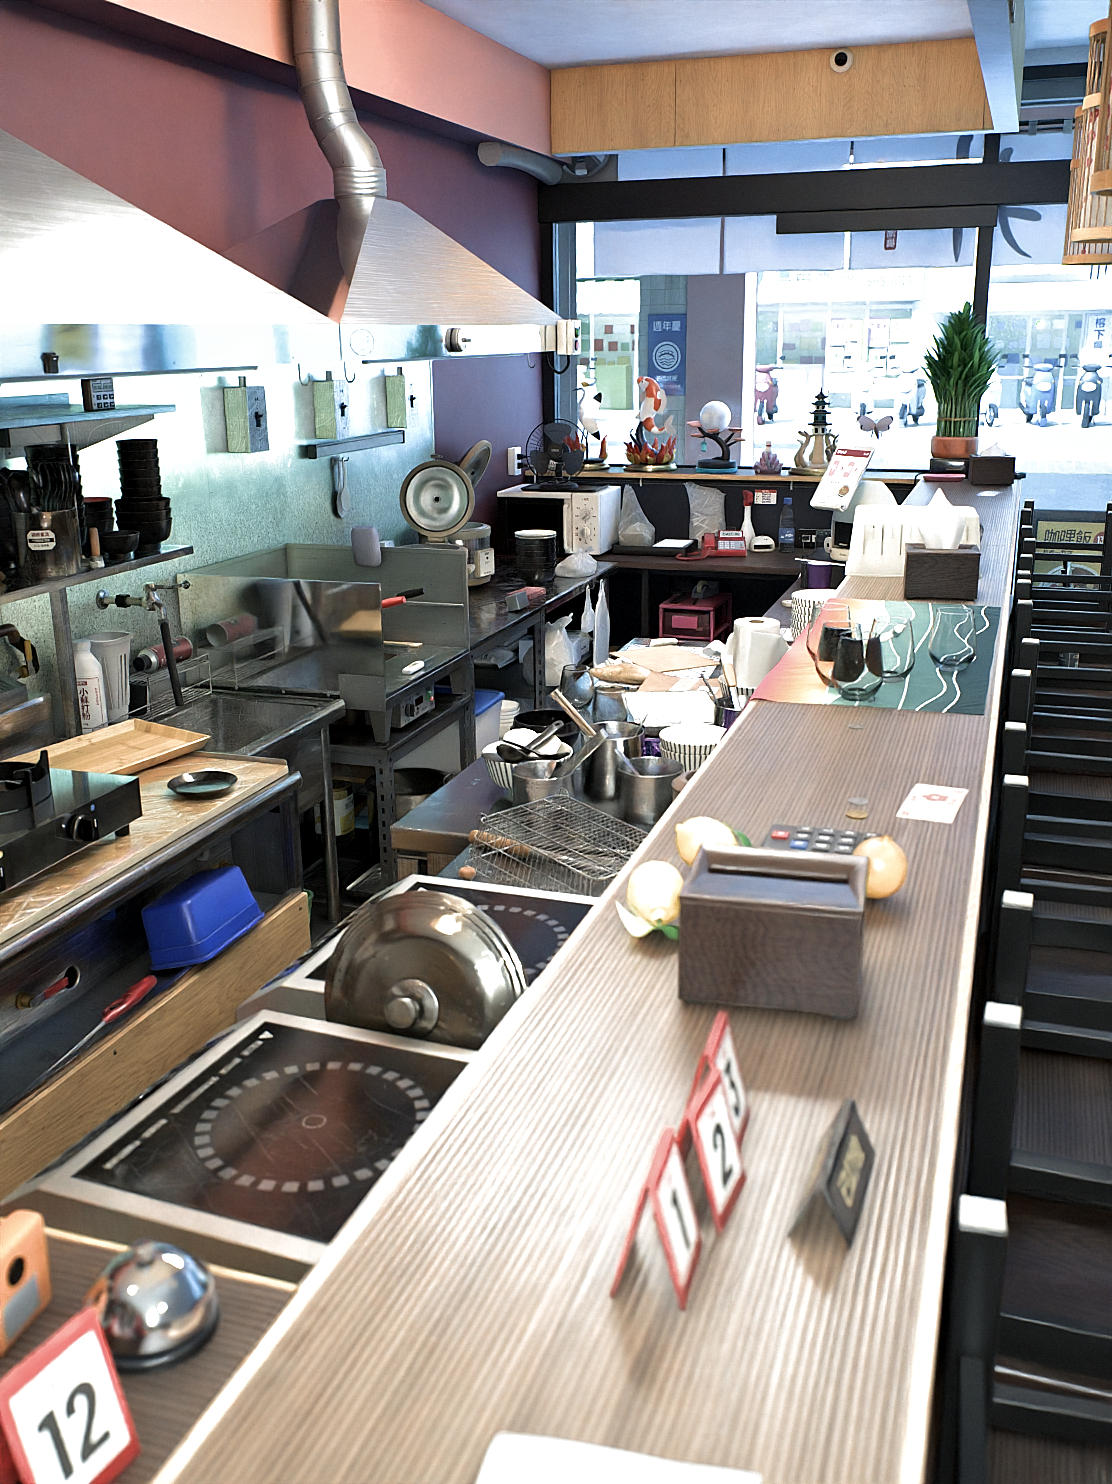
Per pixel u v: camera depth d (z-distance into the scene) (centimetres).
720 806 179.7
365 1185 134.7
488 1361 83.1
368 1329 85.9
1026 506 495.9
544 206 617.1
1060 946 221.6
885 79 532.6
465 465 535.5
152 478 317.0
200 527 384.3
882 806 178.9
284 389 421.5
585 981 131.6
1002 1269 95.7
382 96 431.7
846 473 488.7
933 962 134.7
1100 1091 186.1
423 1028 165.1
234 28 351.5
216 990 278.1
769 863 130.3
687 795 184.1
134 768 297.4
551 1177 101.1
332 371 449.5
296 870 309.0
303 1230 128.0
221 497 393.2
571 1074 115.1
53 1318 87.2
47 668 327.8
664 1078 114.3
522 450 625.4
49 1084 232.1
